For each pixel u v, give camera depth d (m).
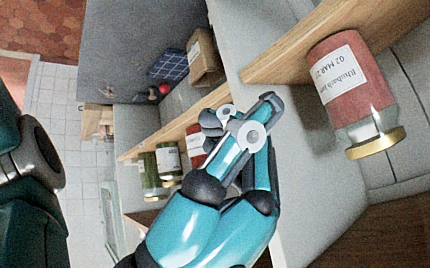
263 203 0.056
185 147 0.811
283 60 0.274
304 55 0.275
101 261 1.228
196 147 0.439
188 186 0.058
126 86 1.038
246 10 0.444
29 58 2.055
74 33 1.897
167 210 0.055
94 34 0.676
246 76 0.309
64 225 0.117
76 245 1.224
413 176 0.246
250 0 0.479
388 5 0.212
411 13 0.245
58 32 1.834
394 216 0.201
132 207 0.902
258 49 0.387
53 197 0.133
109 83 0.982
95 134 1.621
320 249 0.201
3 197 0.096
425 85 0.269
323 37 0.244
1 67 2.073
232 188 0.651
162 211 0.056
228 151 0.065
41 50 1.990
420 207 0.181
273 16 0.492
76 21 1.777
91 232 1.357
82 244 1.253
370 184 0.311
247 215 0.053
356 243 0.185
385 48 0.343
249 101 0.304
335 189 0.279
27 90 1.773
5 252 0.056
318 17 0.221
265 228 0.052
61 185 0.149
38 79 1.904
